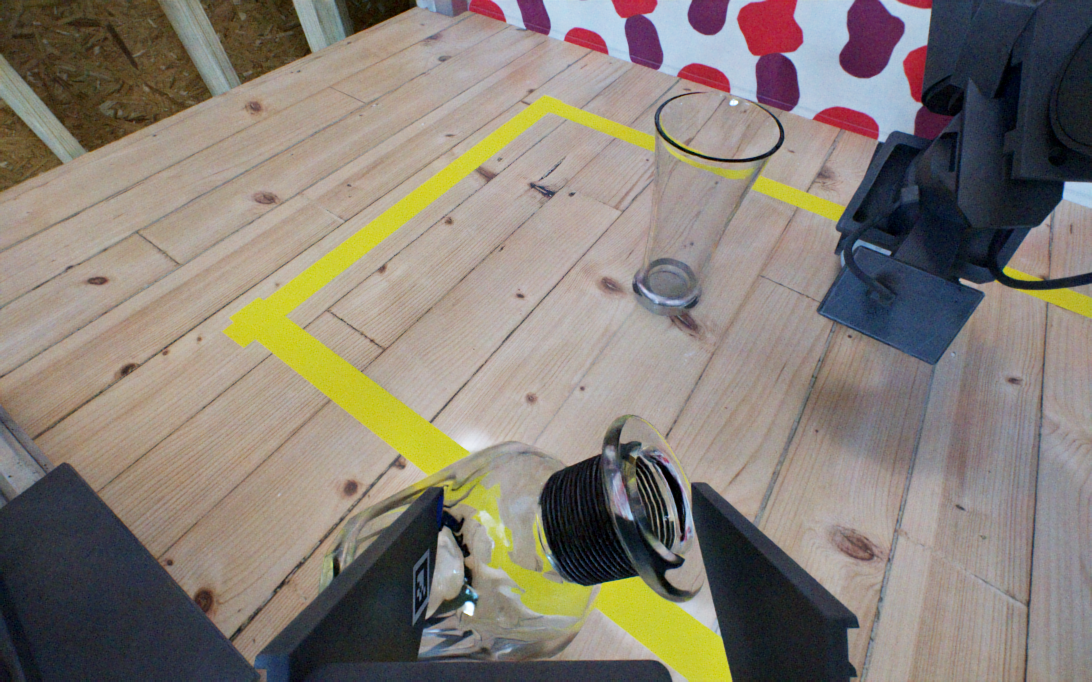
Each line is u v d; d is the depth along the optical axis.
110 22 1.127
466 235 0.457
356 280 0.420
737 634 0.104
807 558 0.291
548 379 0.363
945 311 0.258
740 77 0.611
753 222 0.477
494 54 0.686
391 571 0.098
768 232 0.468
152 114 1.277
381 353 0.374
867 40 0.513
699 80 0.642
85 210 0.468
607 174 0.520
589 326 0.394
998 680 0.256
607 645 0.262
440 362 0.370
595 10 0.659
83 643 0.228
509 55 0.685
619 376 0.366
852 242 0.269
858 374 0.371
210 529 0.294
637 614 0.271
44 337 0.377
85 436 0.329
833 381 0.367
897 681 0.255
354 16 1.612
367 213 0.473
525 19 0.729
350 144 0.544
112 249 0.437
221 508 0.302
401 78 0.638
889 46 0.506
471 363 0.370
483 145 0.547
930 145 0.275
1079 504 0.314
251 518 0.299
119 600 0.239
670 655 0.260
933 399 0.359
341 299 0.406
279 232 0.455
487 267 0.432
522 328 0.392
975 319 0.407
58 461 0.318
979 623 0.272
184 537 0.291
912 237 0.272
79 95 1.142
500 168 0.522
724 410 0.350
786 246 0.457
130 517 0.298
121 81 1.193
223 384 0.355
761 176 0.522
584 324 0.395
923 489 0.318
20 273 0.417
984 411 0.354
